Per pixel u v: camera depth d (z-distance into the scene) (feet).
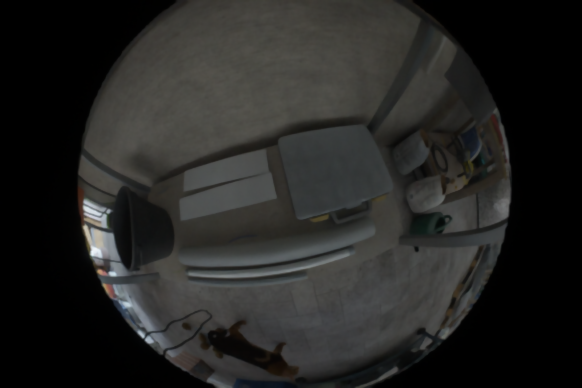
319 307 1.795
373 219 1.361
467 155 1.388
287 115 1.406
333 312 1.743
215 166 1.535
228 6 0.216
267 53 0.684
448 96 0.945
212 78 0.735
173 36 0.223
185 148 1.361
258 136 1.636
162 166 1.456
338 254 1.201
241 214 1.402
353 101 1.326
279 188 1.476
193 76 0.636
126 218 0.862
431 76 0.733
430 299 1.442
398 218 1.348
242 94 0.995
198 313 1.618
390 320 1.496
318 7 0.333
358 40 0.591
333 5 0.301
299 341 1.513
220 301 1.792
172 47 0.304
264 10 0.331
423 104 1.306
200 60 0.541
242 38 0.509
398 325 1.374
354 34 0.540
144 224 0.796
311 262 1.186
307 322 1.690
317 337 1.541
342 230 1.342
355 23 0.433
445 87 0.793
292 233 1.346
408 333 1.121
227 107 1.075
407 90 1.090
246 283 1.135
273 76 0.902
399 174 2.464
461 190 1.110
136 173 1.245
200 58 0.526
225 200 1.418
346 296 1.838
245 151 1.868
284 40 0.601
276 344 1.475
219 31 0.389
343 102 1.333
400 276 1.853
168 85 0.572
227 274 1.138
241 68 0.749
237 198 1.423
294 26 0.494
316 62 0.825
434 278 1.659
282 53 0.708
